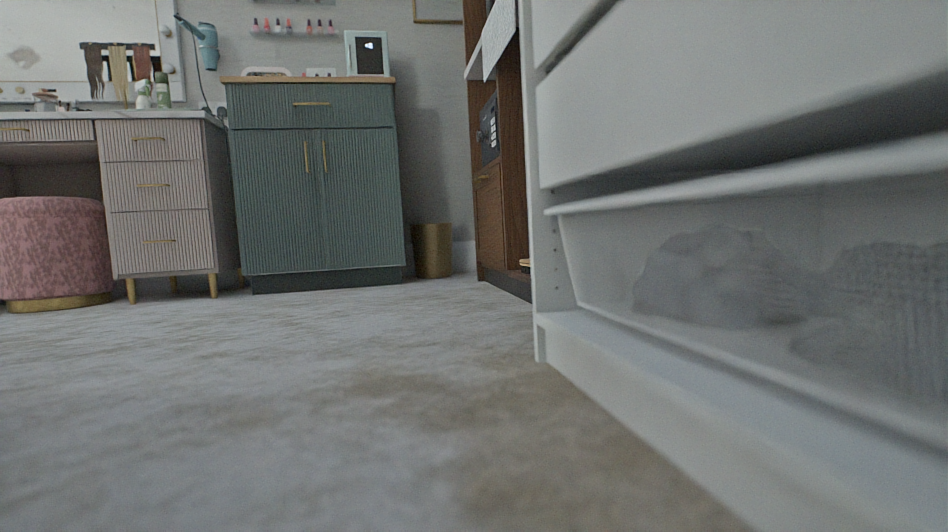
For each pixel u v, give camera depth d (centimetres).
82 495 45.2
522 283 151.2
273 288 208.1
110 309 184.7
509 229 157.9
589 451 48.5
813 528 29.7
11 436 60.9
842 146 59.4
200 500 43.2
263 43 241.6
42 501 44.5
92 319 160.5
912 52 22.2
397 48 253.8
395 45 253.5
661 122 42.5
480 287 190.8
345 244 207.0
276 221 200.9
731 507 37.1
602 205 56.0
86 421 64.8
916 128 48.6
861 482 25.5
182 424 61.8
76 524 40.5
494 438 52.7
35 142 183.1
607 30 51.2
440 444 52.0
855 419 33.1
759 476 33.9
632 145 47.7
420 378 75.9
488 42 152.4
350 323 127.3
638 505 38.9
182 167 191.1
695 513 37.4
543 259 79.7
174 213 191.8
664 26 41.1
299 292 208.2
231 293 219.3
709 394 39.3
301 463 49.3
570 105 62.6
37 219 184.6
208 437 57.2
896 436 30.3
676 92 40.0
